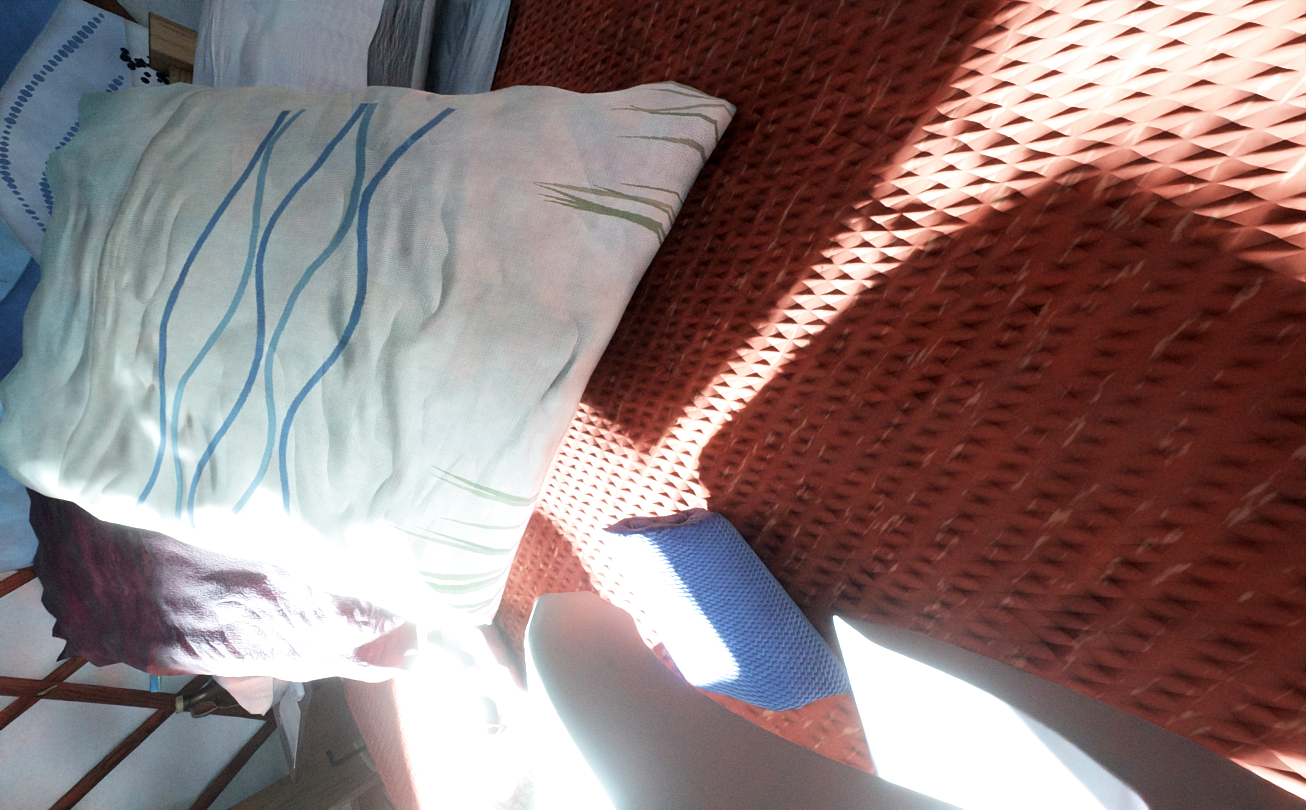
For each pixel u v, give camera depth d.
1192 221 0.108
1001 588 0.127
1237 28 0.105
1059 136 0.125
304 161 0.192
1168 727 0.106
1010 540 0.126
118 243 0.216
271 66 0.295
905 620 0.143
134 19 0.595
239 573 0.320
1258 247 0.101
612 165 0.177
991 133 0.135
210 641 0.334
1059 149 0.124
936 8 0.144
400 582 0.201
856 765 0.153
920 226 0.146
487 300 0.179
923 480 0.140
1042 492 0.121
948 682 0.070
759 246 0.183
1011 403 0.127
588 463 0.249
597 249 0.183
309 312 0.190
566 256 0.180
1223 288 0.104
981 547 0.130
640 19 0.229
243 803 0.964
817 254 0.167
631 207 0.180
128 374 0.218
